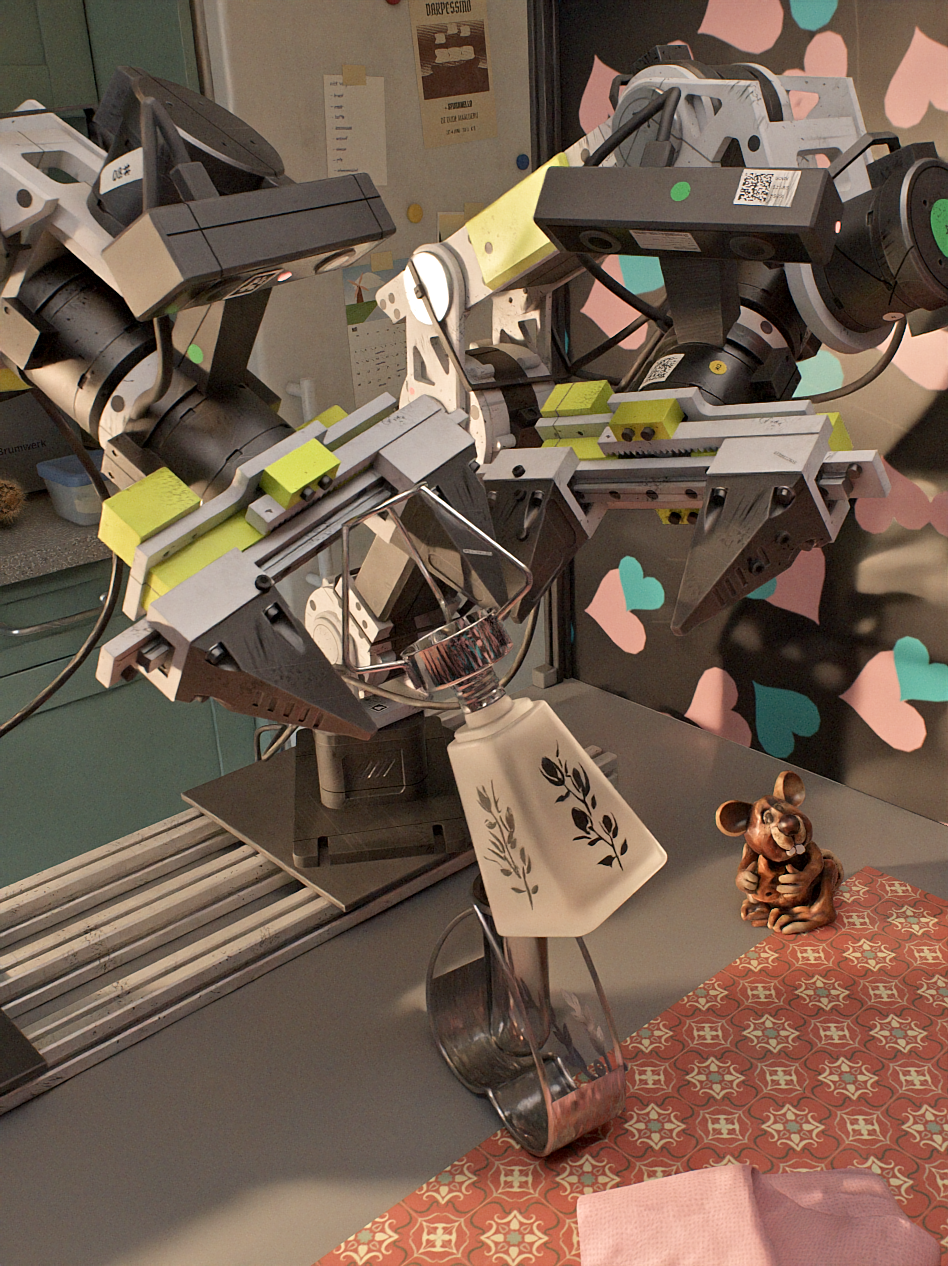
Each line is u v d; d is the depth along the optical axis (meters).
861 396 0.939
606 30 1.014
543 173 0.633
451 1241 0.650
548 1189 0.678
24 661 1.809
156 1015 0.808
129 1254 0.653
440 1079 0.760
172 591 0.436
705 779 1.080
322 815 0.964
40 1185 0.698
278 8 1.684
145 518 0.445
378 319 1.923
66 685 1.863
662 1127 0.715
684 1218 0.615
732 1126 0.713
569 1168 0.691
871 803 1.031
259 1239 0.658
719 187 0.493
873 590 0.982
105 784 1.960
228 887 0.922
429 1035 0.797
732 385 0.546
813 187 0.474
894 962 0.841
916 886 0.921
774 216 0.479
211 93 1.722
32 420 1.928
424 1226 0.659
